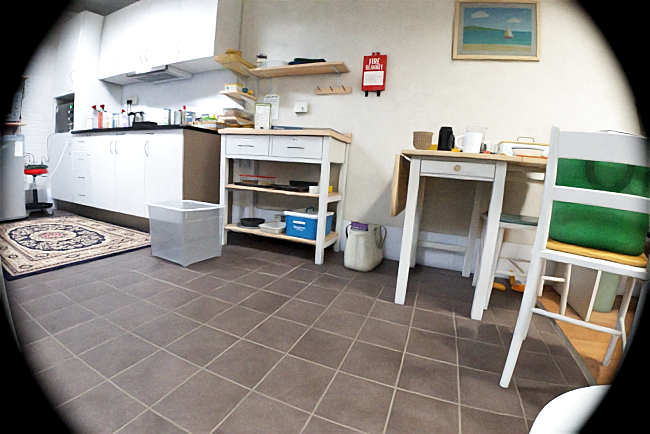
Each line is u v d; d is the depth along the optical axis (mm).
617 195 641
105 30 2736
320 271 1821
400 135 2068
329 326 1180
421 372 920
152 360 864
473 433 669
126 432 587
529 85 1716
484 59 1795
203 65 2469
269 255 2076
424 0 1884
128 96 3107
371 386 846
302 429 675
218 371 857
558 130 718
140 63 2552
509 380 840
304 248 2326
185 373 828
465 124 1898
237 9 2377
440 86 1926
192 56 2301
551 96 1674
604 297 1360
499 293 1635
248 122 2398
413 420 717
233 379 829
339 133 2054
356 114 2169
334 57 2179
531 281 812
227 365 890
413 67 1976
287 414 718
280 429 668
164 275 1557
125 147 2364
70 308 1085
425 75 1954
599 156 658
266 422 685
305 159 1906
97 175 2575
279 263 1917
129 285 1382
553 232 866
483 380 880
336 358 974
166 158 2179
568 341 1100
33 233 2023
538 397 786
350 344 1063
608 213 735
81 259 1626
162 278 1514
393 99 2055
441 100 1936
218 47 2258
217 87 2611
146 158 2270
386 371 919
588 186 775
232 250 2131
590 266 705
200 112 2719
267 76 2375
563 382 844
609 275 1337
